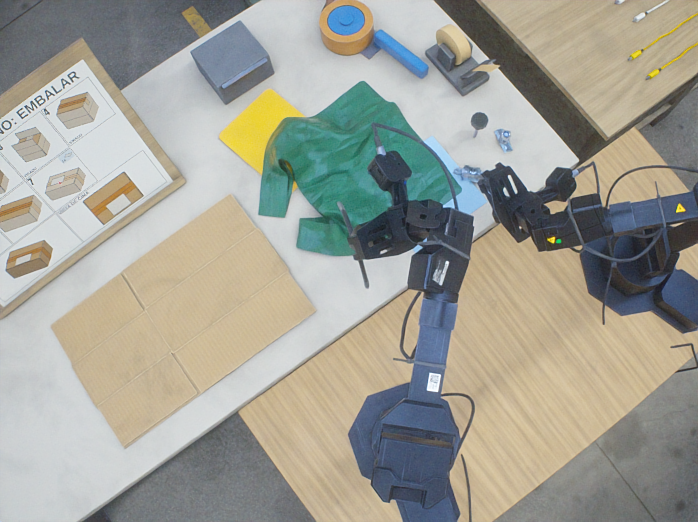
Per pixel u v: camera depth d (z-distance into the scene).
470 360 1.257
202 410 1.117
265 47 1.269
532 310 1.278
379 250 0.902
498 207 1.053
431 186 1.191
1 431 1.106
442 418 0.791
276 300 1.150
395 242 0.903
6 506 1.076
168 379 1.121
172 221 1.190
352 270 1.169
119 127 1.076
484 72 1.221
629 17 1.264
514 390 1.244
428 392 0.800
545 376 1.250
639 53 1.234
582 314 1.275
